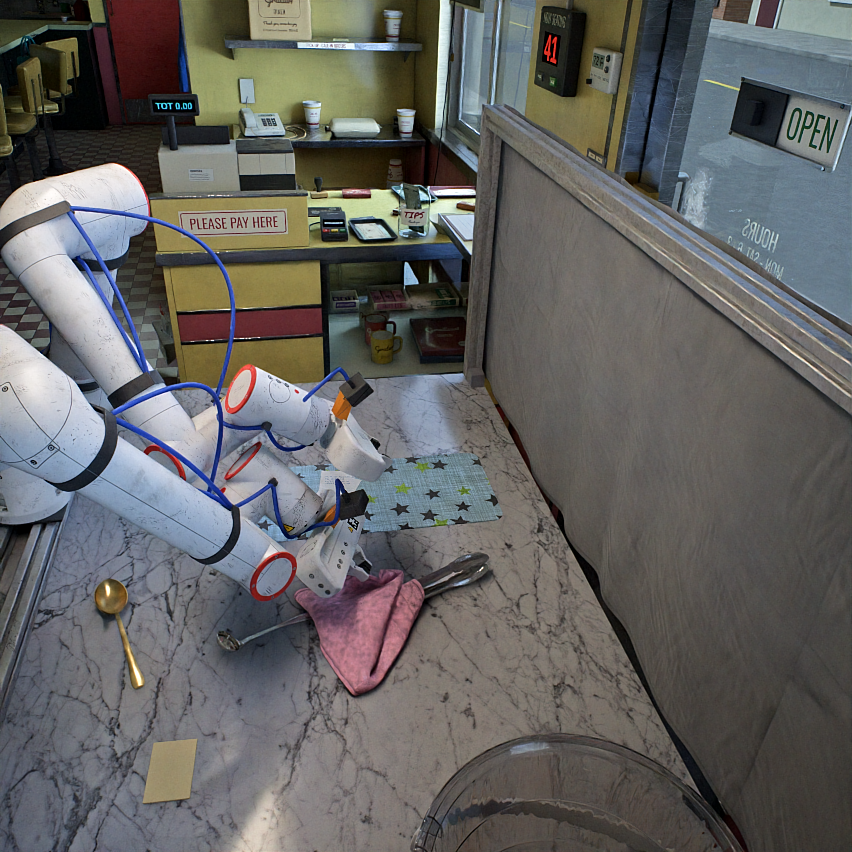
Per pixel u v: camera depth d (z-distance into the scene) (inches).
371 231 93.41
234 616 50.09
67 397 31.61
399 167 156.16
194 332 91.81
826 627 31.38
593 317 51.54
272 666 46.77
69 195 43.49
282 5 133.39
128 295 164.85
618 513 49.51
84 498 59.90
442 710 44.55
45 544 52.92
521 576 54.35
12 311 155.69
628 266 45.17
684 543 41.43
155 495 34.95
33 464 31.00
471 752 42.29
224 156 87.99
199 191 89.42
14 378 31.03
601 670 47.49
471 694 45.58
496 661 47.77
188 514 36.86
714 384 37.77
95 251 42.77
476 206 70.10
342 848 37.53
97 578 52.55
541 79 83.92
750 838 38.03
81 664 46.33
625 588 49.71
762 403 33.53
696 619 40.33
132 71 301.46
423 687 45.88
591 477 53.07
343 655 46.68
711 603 38.86
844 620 30.32
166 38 298.09
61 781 39.92
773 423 32.93
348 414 47.92
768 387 33.05
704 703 40.75
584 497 54.46
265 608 50.80
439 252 92.62
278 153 89.27
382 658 46.87
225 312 91.22
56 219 42.63
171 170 87.52
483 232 70.87
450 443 68.58
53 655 46.83
